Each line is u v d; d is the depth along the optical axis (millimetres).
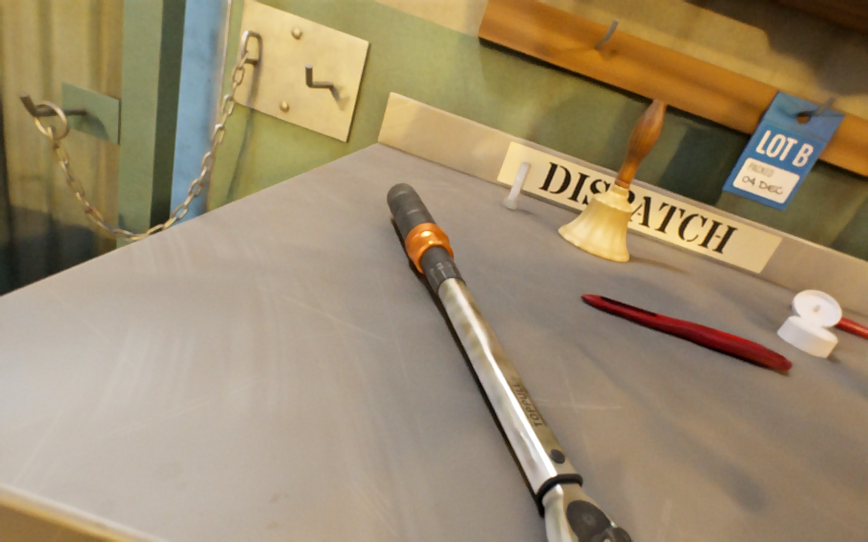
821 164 616
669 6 571
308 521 126
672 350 317
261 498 128
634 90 590
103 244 745
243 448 140
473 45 615
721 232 636
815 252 631
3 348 144
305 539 121
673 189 652
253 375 168
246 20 631
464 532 138
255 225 282
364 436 159
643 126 453
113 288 187
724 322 413
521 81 624
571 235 491
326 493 135
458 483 154
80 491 114
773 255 640
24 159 711
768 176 576
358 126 674
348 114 661
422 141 641
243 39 607
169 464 128
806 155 562
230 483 129
